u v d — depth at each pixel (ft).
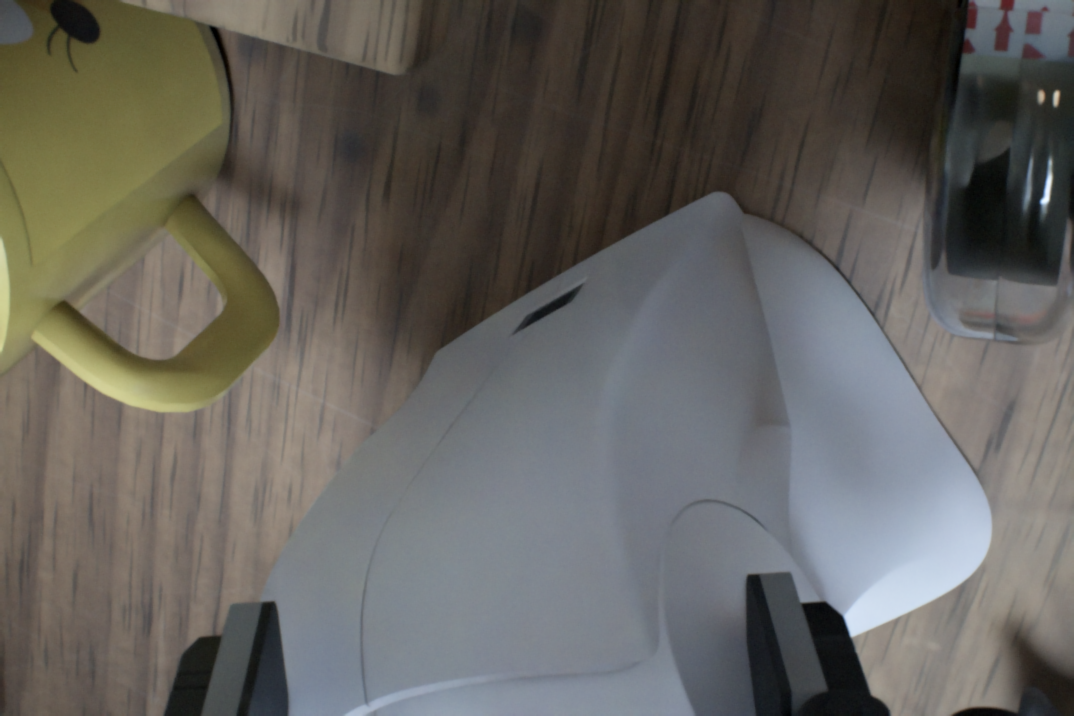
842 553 1.078
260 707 0.857
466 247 1.282
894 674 1.332
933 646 1.311
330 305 1.338
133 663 1.567
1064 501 1.227
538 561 0.890
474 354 1.241
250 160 1.304
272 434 1.408
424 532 0.935
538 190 1.244
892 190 1.167
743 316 1.126
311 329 1.353
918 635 1.310
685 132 1.193
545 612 0.876
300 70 1.259
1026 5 0.916
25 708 1.637
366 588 0.934
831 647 0.873
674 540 0.933
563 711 0.865
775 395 1.112
